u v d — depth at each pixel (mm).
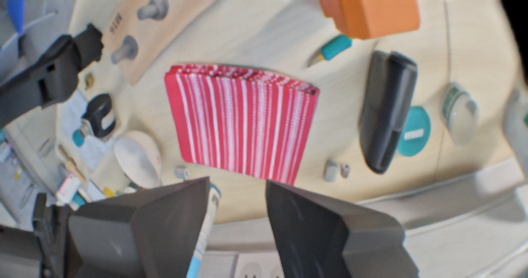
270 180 104
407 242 180
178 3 159
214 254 419
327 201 56
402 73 95
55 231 86
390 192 261
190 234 83
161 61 243
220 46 210
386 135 141
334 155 265
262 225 439
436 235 144
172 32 187
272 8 160
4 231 63
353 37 73
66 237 99
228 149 315
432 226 155
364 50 148
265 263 323
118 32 192
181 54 229
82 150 491
